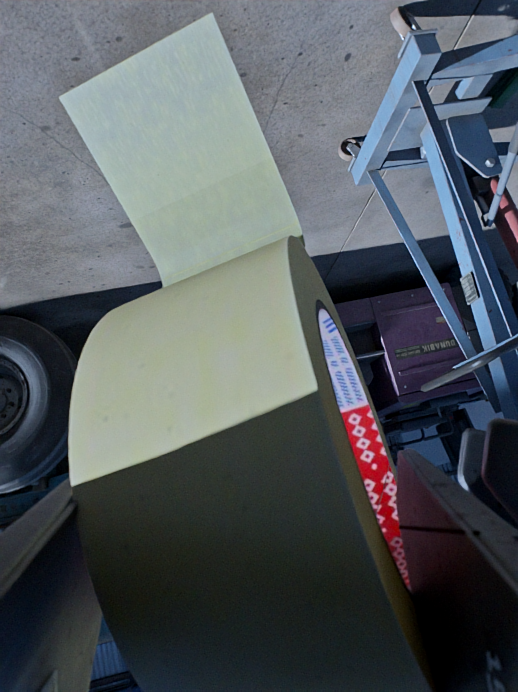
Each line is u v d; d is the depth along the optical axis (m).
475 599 0.064
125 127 0.122
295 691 0.073
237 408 0.071
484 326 1.578
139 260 2.685
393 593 0.069
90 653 0.080
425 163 2.025
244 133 0.121
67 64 1.430
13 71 1.410
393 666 0.068
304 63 1.631
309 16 1.462
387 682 0.070
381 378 3.749
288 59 1.600
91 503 0.075
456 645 0.070
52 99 1.537
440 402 3.606
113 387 0.082
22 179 1.855
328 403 0.073
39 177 1.867
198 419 0.073
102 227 2.293
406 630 0.069
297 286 0.085
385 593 0.064
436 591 0.076
